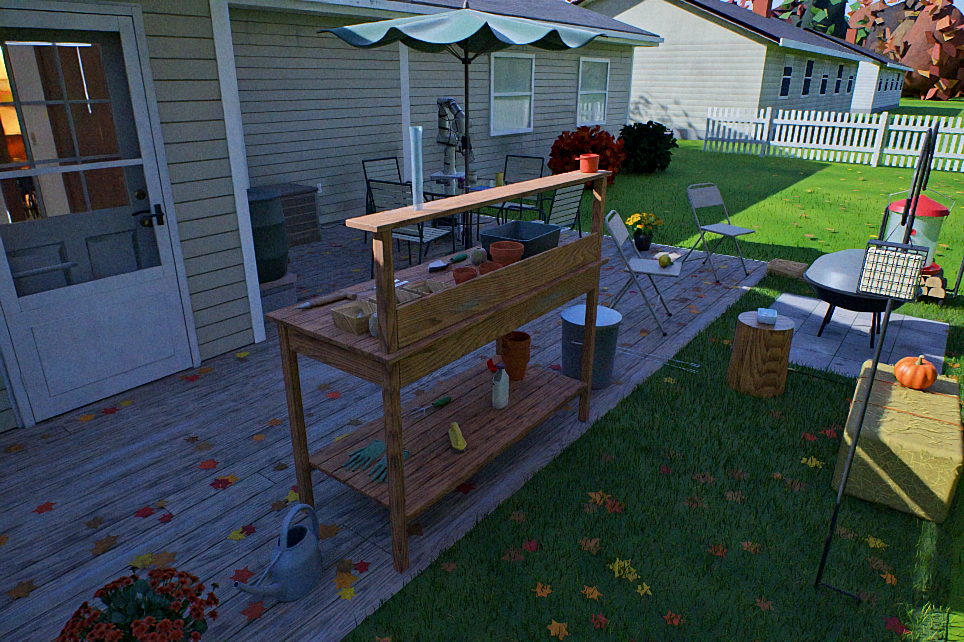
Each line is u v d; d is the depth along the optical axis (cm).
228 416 339.3
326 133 759.2
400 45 820.6
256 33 658.4
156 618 172.8
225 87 373.9
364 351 201.6
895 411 277.8
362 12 712.3
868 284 156.8
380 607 214.7
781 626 209.3
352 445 270.1
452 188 607.0
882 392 296.2
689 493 278.0
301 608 216.5
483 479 287.5
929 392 296.3
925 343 437.6
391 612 211.6
